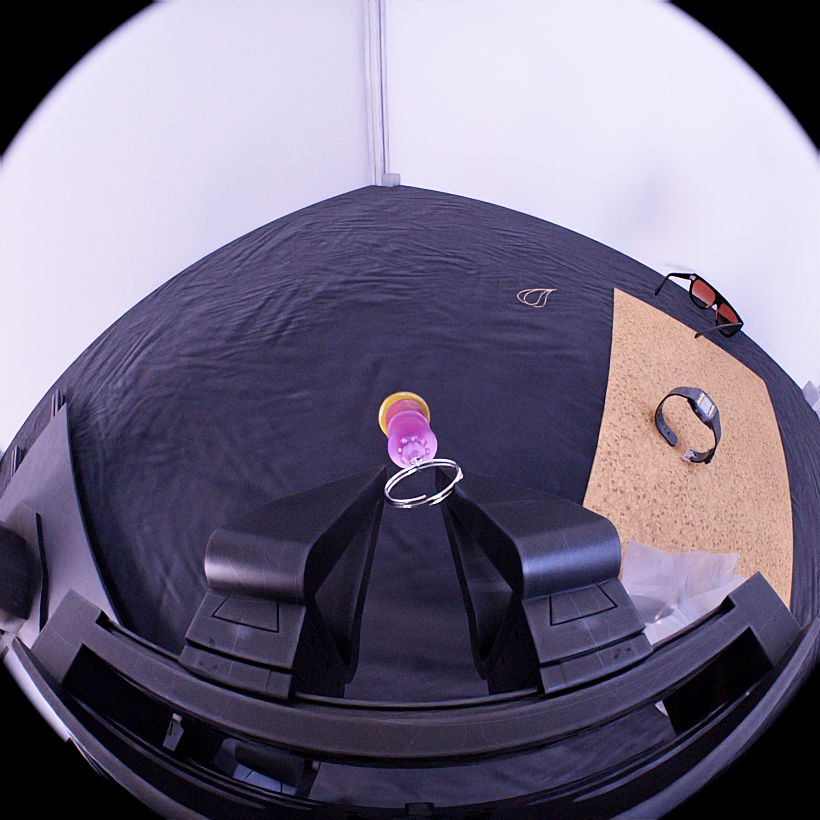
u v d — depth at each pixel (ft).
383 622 0.547
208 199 1.437
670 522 0.622
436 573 0.613
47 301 0.793
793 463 0.650
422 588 0.593
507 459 0.777
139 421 0.850
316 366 0.979
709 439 0.770
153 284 1.448
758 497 0.601
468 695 0.440
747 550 0.503
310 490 0.257
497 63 1.120
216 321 1.169
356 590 0.244
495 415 0.860
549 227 1.809
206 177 1.320
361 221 1.776
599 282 1.358
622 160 1.213
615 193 1.418
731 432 0.780
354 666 0.210
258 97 1.151
